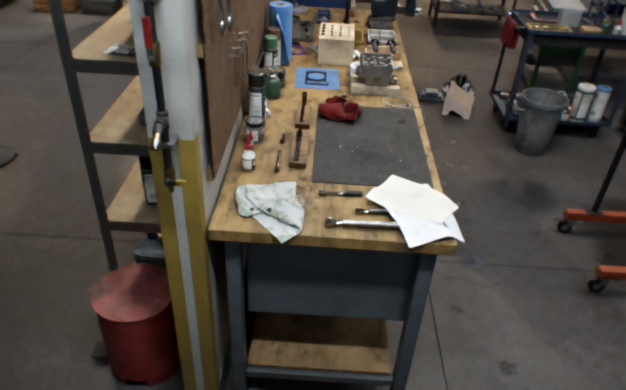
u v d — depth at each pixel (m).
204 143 1.547
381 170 1.925
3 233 2.912
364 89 2.453
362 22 3.354
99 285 2.071
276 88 2.349
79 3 6.189
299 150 1.977
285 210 1.649
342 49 2.696
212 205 1.724
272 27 2.572
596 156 3.914
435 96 4.546
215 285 1.870
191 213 1.552
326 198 1.773
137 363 2.078
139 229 2.189
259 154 1.984
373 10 3.387
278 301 1.910
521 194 3.457
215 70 1.528
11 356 2.263
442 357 2.364
